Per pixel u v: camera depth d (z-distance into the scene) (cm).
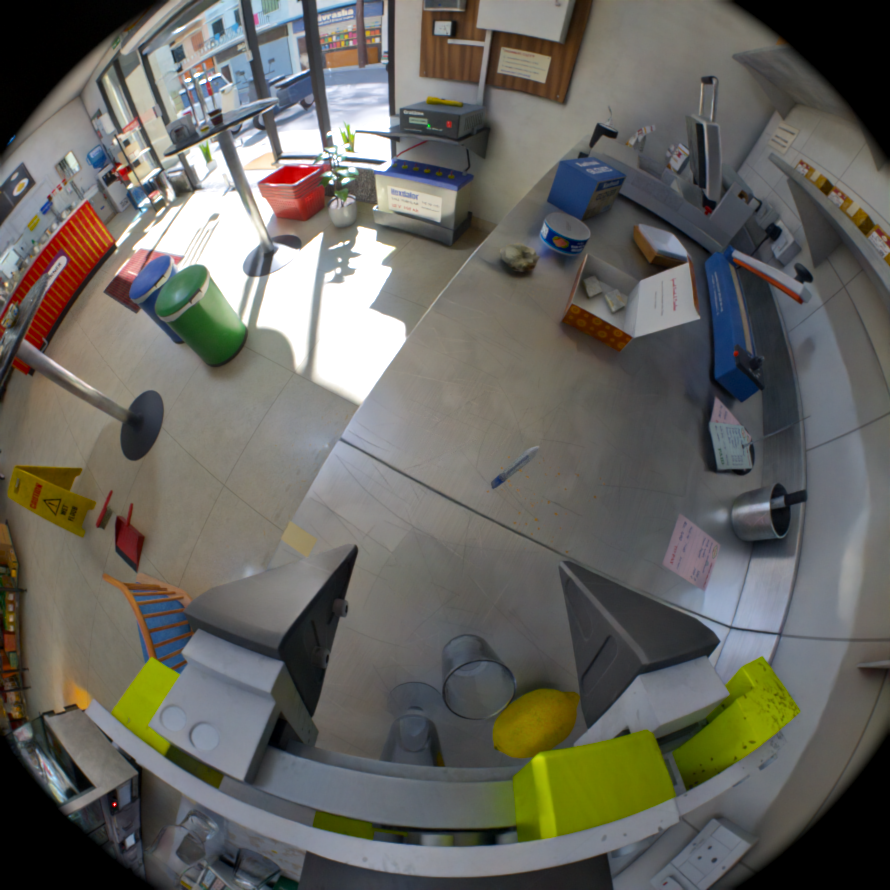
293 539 31.1
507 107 85.3
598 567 32.1
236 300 145.1
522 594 31.0
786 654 16.8
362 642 28.5
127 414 106.7
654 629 5.7
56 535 91.7
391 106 100.3
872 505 11.5
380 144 213.5
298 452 122.7
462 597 30.6
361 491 33.2
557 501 34.1
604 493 34.6
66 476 93.6
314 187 147.7
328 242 160.1
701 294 48.5
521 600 30.8
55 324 134.7
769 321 41.7
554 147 97.1
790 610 20.3
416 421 35.8
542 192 53.4
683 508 34.6
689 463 36.5
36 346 115.6
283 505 116.2
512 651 29.0
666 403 39.0
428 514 32.9
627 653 5.3
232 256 157.1
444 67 70.2
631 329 38.2
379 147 210.6
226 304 114.5
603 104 64.2
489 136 104.8
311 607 6.3
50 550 86.9
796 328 33.3
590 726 5.5
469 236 166.1
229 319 118.7
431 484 33.9
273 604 5.9
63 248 98.3
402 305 146.5
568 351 40.0
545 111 80.3
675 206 50.1
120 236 182.1
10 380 117.6
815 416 26.8
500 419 36.5
